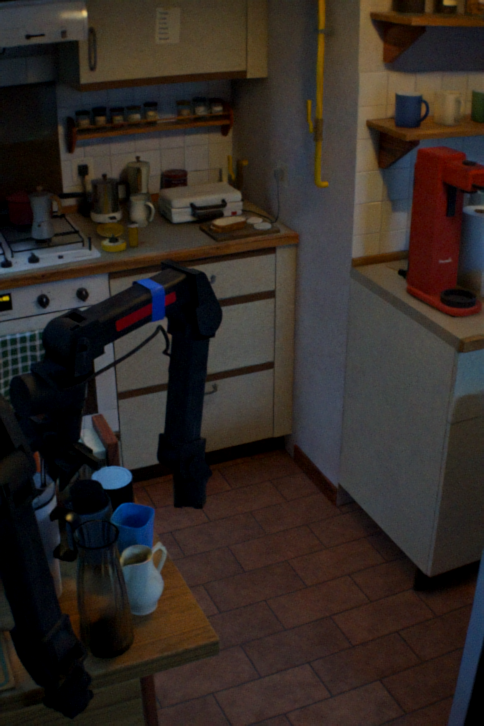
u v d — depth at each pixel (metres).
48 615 1.117
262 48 3.016
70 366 1.310
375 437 2.843
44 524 1.304
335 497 3.178
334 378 3.036
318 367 3.134
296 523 3.106
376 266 2.793
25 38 2.536
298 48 2.821
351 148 2.644
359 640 2.582
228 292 3.080
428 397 2.512
